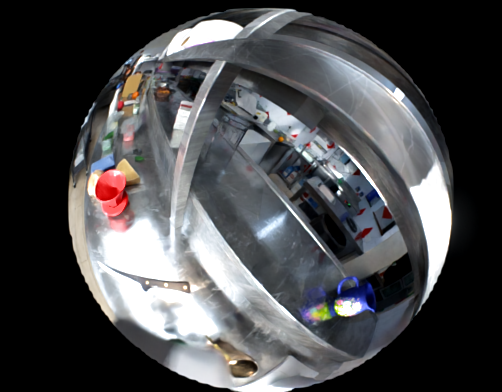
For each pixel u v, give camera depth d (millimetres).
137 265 200
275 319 260
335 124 274
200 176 345
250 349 192
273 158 2611
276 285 259
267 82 209
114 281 122
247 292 287
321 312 252
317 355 206
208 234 308
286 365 154
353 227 1268
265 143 1618
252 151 1486
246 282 271
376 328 246
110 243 170
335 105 57
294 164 3345
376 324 278
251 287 266
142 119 496
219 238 275
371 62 129
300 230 438
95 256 105
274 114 2307
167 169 402
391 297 1563
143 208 296
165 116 433
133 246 220
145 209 299
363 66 573
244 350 184
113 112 281
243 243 290
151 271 217
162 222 315
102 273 101
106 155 253
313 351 223
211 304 251
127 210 255
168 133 376
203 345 153
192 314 207
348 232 1157
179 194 245
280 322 253
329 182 2379
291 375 108
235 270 282
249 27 53
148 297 169
